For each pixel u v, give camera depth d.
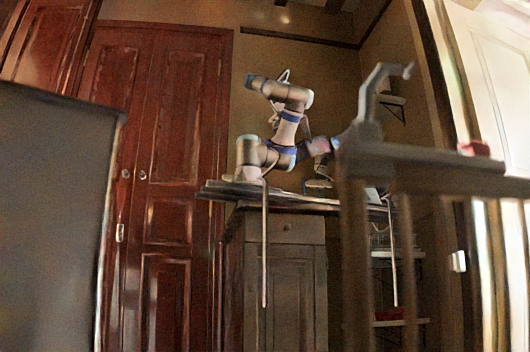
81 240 0.686
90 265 0.682
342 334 2.055
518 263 1.474
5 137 0.645
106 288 1.877
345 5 2.801
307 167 2.344
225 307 1.871
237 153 1.526
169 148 2.209
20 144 0.661
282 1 2.683
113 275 1.914
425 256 1.807
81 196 0.709
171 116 2.276
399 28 2.177
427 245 1.801
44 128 0.698
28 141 0.672
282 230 1.523
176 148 2.218
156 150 2.188
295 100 1.492
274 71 2.525
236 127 2.334
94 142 0.752
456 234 1.566
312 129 2.438
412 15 2.028
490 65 1.855
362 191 0.550
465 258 1.497
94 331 0.645
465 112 1.720
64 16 2.279
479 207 1.539
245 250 1.468
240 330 1.408
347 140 0.569
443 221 0.570
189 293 1.962
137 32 2.423
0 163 0.629
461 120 1.673
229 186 1.388
